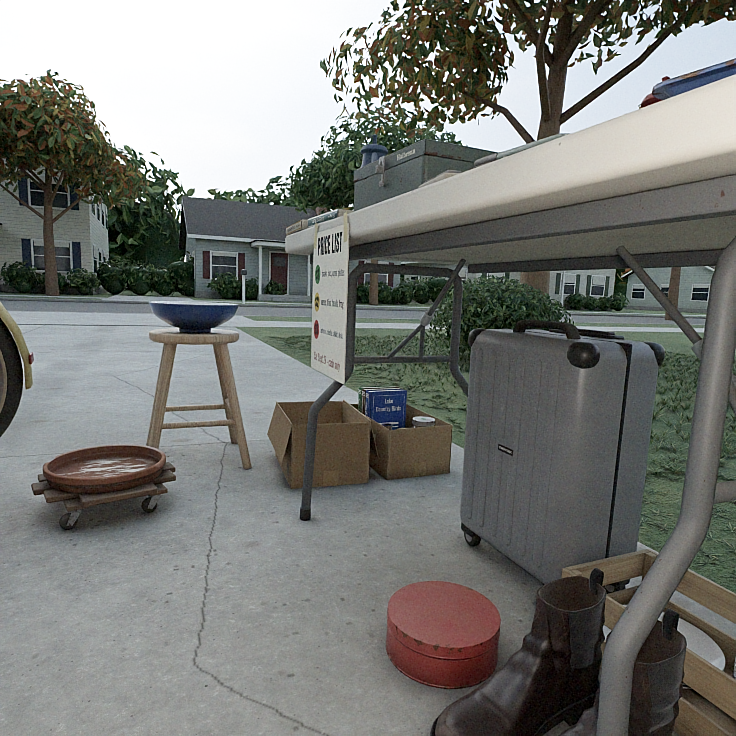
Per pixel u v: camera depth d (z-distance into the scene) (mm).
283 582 1110
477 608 921
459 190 585
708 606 929
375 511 1488
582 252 1014
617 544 1034
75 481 1304
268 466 1829
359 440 1676
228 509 1463
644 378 994
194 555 1206
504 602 1069
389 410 2014
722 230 645
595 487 985
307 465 1383
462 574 1170
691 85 365
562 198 482
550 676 743
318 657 887
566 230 517
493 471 1167
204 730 733
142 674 833
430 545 1299
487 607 925
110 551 1209
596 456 974
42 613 975
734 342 462
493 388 1159
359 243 1010
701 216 398
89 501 1281
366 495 1603
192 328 1751
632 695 637
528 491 1061
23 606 994
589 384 947
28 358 1580
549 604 748
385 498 1585
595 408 956
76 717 746
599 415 961
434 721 733
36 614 972
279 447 1682
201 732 729
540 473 1032
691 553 481
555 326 1069
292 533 1334
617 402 975
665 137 350
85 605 1004
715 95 318
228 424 1775
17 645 888
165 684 814
